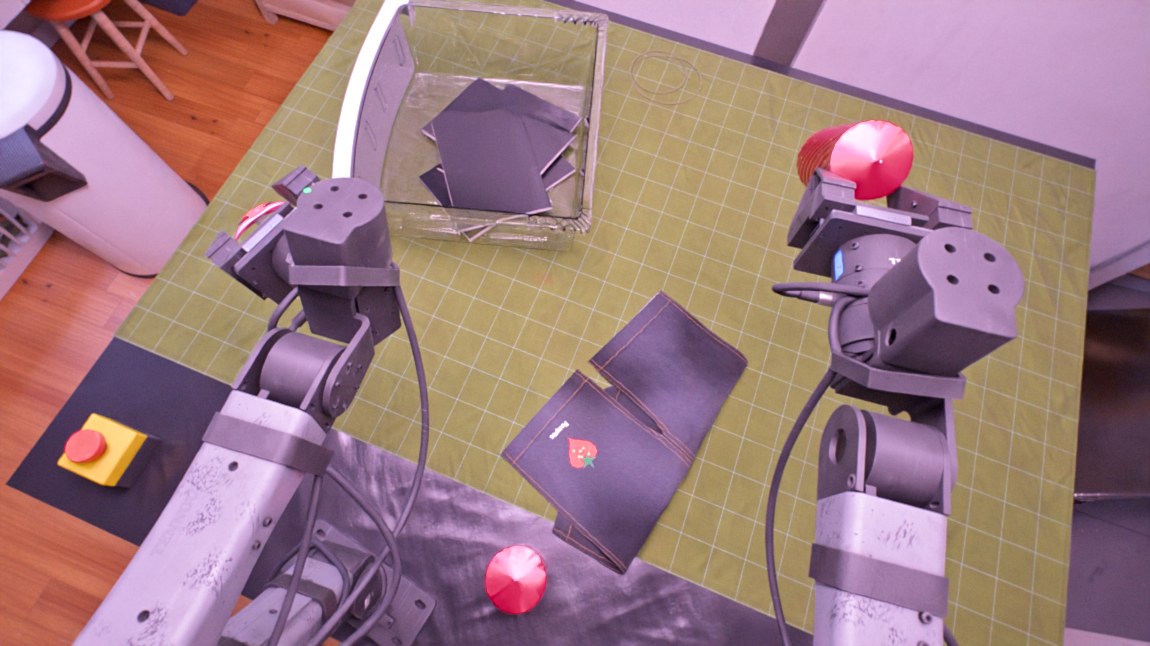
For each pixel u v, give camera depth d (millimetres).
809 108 1014
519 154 933
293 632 486
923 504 361
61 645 1349
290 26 2044
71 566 1408
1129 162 1154
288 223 399
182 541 357
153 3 2030
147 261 1612
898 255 424
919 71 1138
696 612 724
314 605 526
